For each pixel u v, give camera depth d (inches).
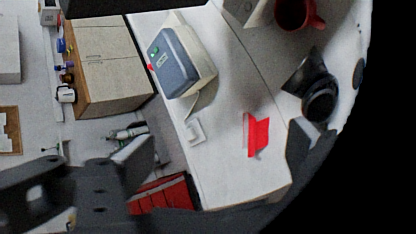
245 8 14.62
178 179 60.09
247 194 12.81
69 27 107.86
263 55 16.52
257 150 14.37
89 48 101.66
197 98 24.43
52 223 58.23
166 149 82.13
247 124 16.53
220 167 18.29
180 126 26.72
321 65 8.96
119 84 90.68
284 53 14.20
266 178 11.58
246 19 14.49
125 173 2.77
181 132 26.36
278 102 13.79
